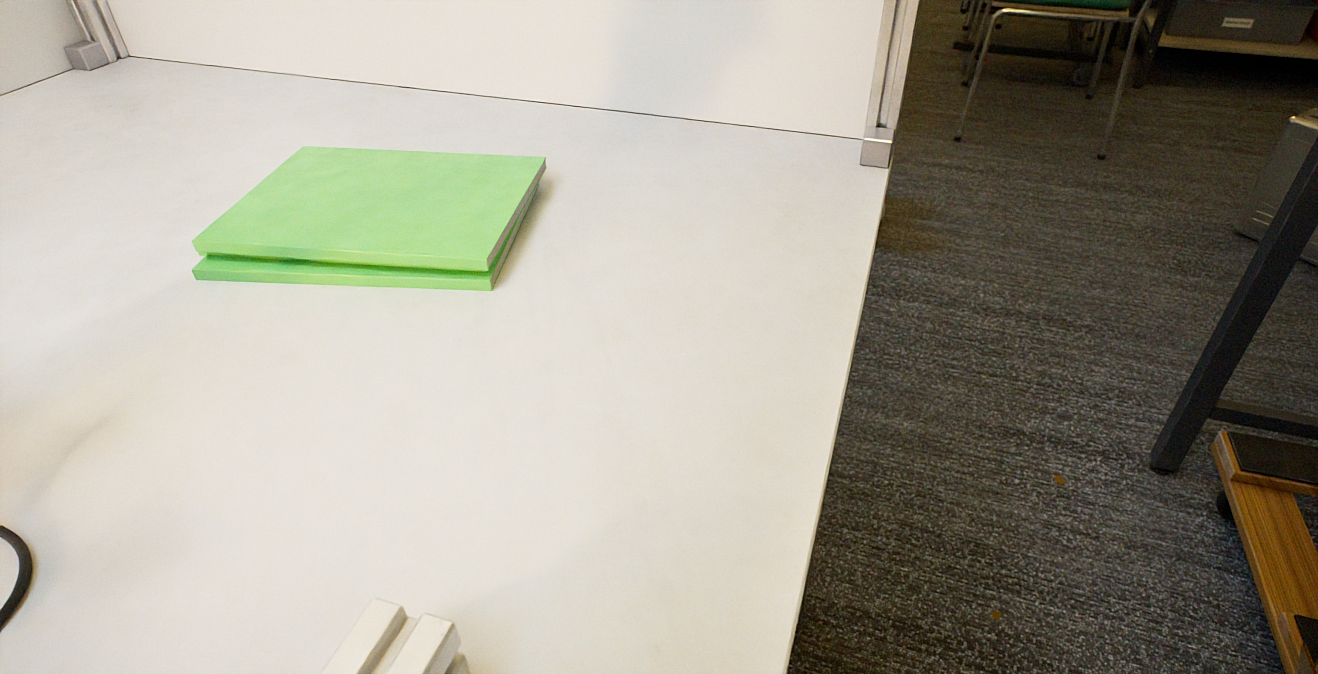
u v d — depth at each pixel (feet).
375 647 1.008
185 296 1.880
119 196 2.297
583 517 1.338
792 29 2.413
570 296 1.860
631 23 2.560
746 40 2.477
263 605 1.208
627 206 2.207
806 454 1.448
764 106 2.586
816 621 3.964
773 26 2.426
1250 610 3.981
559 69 2.736
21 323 1.801
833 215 2.154
